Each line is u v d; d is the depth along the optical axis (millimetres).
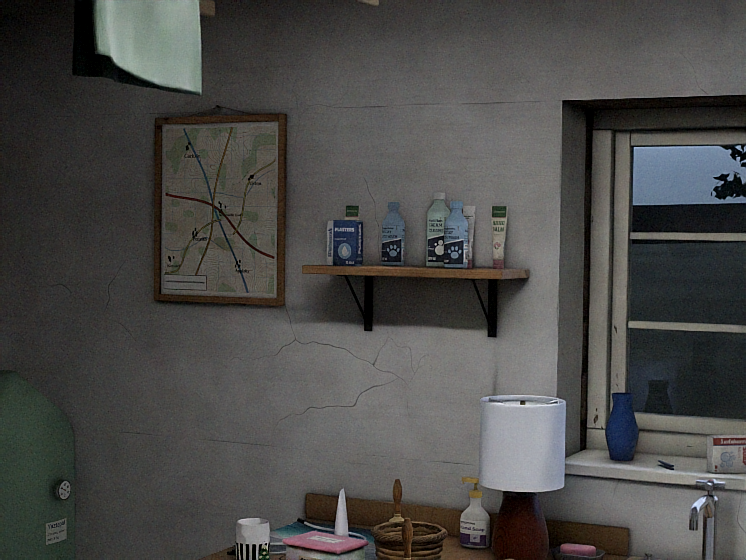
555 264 3471
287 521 3839
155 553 4037
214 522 3943
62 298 4167
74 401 4155
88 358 4126
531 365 3509
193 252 3942
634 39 3367
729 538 3298
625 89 3380
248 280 3863
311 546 3162
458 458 3602
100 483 4121
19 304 4240
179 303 3980
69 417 4164
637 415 3666
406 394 3665
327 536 3246
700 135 3572
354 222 3541
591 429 3698
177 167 3958
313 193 3776
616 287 3682
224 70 3891
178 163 3957
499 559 3220
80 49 2365
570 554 3317
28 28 4197
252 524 3298
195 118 3915
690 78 3310
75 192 4134
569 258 3537
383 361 3693
